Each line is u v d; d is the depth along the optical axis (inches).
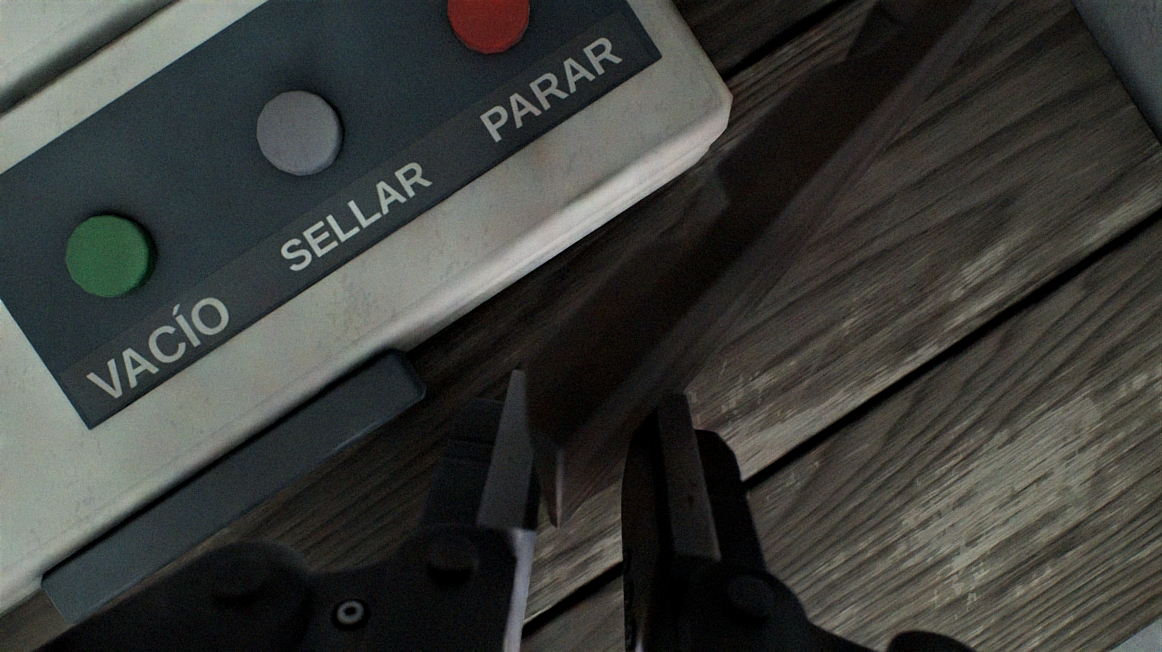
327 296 7.51
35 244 7.41
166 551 7.69
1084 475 10.56
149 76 7.43
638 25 7.47
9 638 10.34
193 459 7.63
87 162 7.40
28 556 7.54
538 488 3.26
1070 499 10.56
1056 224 10.47
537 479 3.31
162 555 7.69
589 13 7.46
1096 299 10.50
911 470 10.51
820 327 10.44
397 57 7.43
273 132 7.26
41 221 7.41
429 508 3.27
